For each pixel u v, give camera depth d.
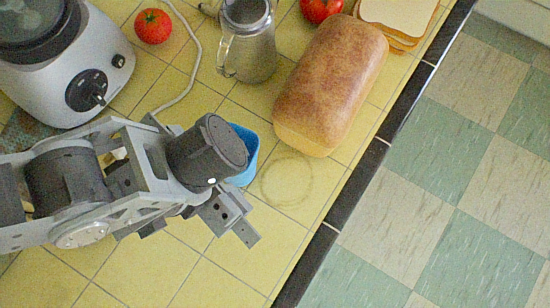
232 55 0.726
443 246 1.605
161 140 0.463
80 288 0.689
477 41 1.855
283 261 0.697
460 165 1.695
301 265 0.694
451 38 0.811
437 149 1.715
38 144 0.405
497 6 1.816
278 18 0.830
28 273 0.697
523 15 1.784
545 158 1.700
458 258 1.592
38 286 0.691
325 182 0.735
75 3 0.665
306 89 0.662
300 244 0.705
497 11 1.835
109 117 0.411
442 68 1.819
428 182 1.677
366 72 0.680
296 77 0.675
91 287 0.689
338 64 0.674
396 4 0.791
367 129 0.762
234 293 0.684
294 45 0.813
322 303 1.551
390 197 1.661
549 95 1.778
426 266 1.584
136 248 0.706
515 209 1.642
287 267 0.694
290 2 0.840
